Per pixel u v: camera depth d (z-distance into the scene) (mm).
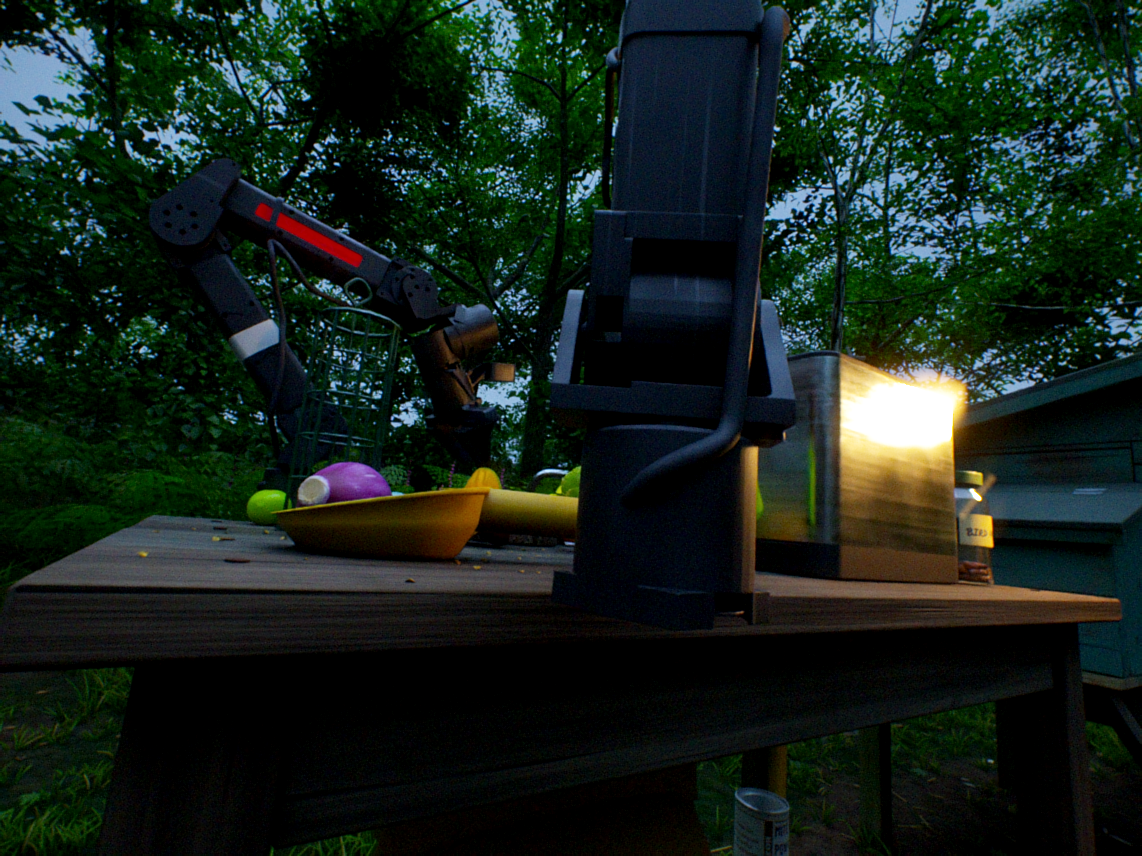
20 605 145
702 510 166
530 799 453
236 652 170
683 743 312
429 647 202
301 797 209
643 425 175
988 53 8384
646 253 221
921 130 9201
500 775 252
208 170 609
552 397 187
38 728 1739
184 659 163
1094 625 957
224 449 16751
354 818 218
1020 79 16406
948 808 1758
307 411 638
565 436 21350
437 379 730
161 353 9117
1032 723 608
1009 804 1829
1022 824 601
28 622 146
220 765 189
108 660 154
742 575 171
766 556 526
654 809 502
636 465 172
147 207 4280
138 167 4211
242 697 194
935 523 587
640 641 256
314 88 10797
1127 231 8950
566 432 19529
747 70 208
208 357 7857
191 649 164
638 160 209
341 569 231
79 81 23974
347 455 489
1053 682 600
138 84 3943
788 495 518
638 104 210
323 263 673
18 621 145
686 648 321
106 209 3846
